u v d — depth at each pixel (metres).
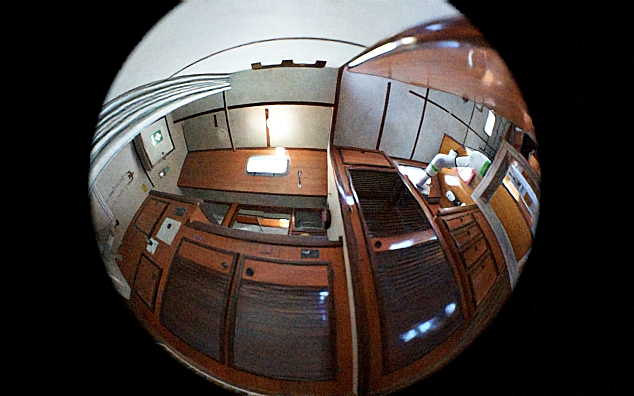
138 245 0.295
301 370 0.137
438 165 0.876
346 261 0.544
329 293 0.430
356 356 0.179
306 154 1.382
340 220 0.727
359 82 1.023
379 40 0.211
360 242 0.567
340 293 0.443
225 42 0.199
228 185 1.213
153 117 0.263
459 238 0.487
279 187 1.246
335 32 0.220
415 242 0.537
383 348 0.170
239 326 0.266
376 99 1.112
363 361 0.135
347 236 0.563
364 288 0.399
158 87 0.220
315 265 0.533
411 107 1.117
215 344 0.143
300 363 0.169
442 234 0.577
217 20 0.073
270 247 0.594
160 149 0.730
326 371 0.133
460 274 0.328
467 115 0.981
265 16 0.120
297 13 0.125
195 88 0.484
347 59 0.511
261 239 0.608
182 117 0.917
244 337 0.229
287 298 0.405
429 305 0.267
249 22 0.130
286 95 0.957
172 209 0.637
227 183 1.219
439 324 0.162
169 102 0.356
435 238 0.540
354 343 0.239
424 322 0.208
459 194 1.034
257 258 0.523
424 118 1.169
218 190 1.199
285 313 0.356
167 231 0.485
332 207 0.985
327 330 0.303
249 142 1.340
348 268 0.504
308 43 0.330
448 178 1.236
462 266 0.348
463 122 1.075
